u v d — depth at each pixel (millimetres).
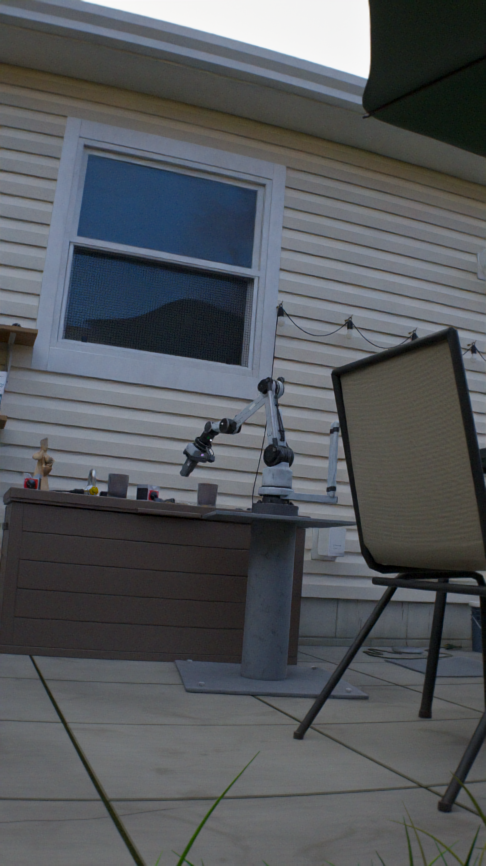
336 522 2399
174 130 3734
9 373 3317
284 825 1131
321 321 3890
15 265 3386
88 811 1119
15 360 3337
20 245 3416
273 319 3781
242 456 3644
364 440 1728
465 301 4202
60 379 3402
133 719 1791
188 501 3526
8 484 3262
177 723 1790
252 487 3640
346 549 3766
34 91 3524
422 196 4197
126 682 2279
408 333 4045
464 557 1475
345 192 4025
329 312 3898
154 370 3544
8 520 2825
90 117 3592
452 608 3960
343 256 3969
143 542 2799
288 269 3849
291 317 3833
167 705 1993
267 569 2499
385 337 4002
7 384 3307
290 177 3923
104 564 2739
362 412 1725
